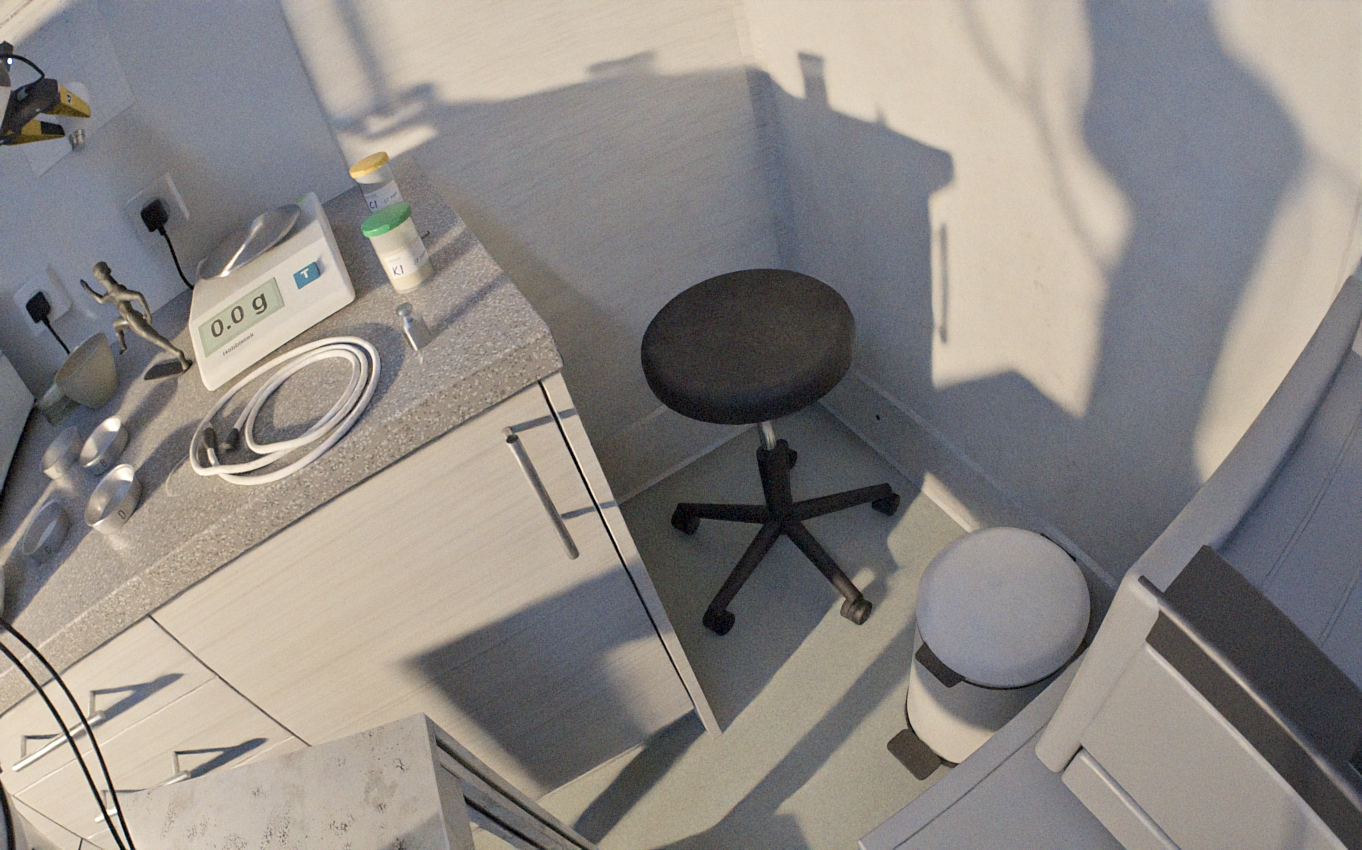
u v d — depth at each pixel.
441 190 1.112
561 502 0.737
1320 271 0.498
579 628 0.860
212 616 0.586
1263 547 0.287
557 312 1.352
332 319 0.687
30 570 0.527
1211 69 0.509
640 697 1.016
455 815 0.476
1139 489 0.921
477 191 1.145
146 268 0.899
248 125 0.883
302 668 0.676
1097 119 0.691
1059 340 0.953
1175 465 0.831
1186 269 0.680
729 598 1.341
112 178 0.794
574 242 1.290
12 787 0.514
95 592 0.478
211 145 0.866
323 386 0.601
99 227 0.817
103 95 0.715
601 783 1.197
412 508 0.648
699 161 1.322
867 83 1.032
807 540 1.357
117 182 0.802
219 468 0.533
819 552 1.339
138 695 0.576
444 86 1.016
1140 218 0.710
